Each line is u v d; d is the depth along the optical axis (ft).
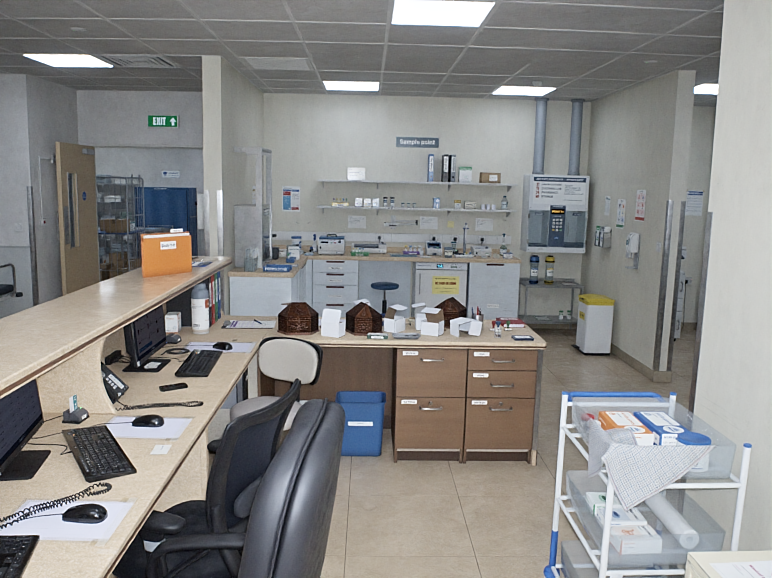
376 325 13.032
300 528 3.980
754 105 7.358
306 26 13.925
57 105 22.769
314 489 4.051
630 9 11.925
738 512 6.690
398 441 12.991
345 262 23.569
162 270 11.410
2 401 6.258
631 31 13.590
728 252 7.888
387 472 12.686
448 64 17.972
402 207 24.651
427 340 12.677
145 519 5.923
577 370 20.123
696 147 25.191
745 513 7.382
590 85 20.885
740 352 7.587
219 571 6.636
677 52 15.470
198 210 18.068
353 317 12.963
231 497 6.633
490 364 12.800
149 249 11.142
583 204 24.298
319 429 4.363
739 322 7.622
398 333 12.968
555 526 8.492
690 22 12.625
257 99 23.199
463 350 12.743
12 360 5.879
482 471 12.813
